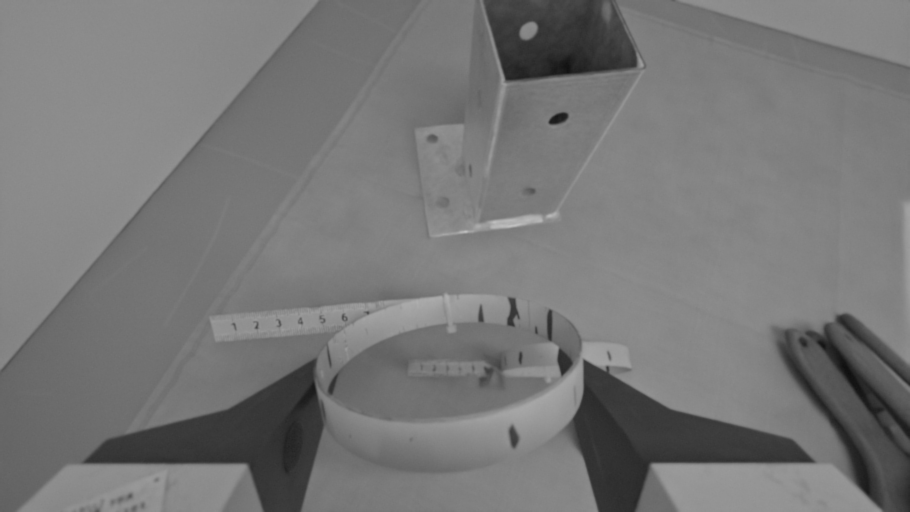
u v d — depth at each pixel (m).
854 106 0.386
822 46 0.421
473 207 0.314
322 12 0.426
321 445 0.259
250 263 0.309
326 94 0.380
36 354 0.279
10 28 0.212
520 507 0.248
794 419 0.271
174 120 0.324
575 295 0.304
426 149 0.351
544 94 0.186
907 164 0.360
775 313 0.301
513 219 0.319
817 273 0.315
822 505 0.067
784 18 0.417
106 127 0.277
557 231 0.325
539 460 0.258
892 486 0.238
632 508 0.081
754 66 0.406
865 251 0.324
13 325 0.270
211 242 0.316
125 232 0.318
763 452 0.079
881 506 0.235
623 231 0.327
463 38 0.413
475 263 0.313
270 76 0.388
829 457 0.262
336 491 0.249
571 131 0.217
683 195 0.342
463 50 0.406
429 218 0.324
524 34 0.418
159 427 0.087
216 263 0.309
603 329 0.294
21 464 0.252
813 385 0.267
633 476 0.081
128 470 0.073
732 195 0.343
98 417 0.264
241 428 0.087
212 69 0.339
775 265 0.317
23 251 0.259
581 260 0.315
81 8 0.238
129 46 0.271
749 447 0.080
